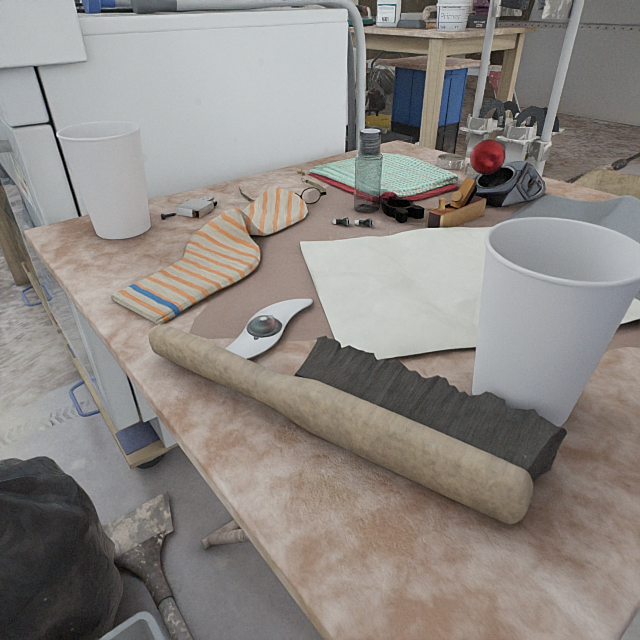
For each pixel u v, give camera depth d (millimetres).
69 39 630
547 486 283
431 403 294
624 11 4013
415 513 269
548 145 1771
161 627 875
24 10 590
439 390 304
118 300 453
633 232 558
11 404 1361
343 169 749
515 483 243
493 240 302
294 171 793
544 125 1746
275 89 862
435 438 265
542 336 269
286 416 320
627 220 571
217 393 353
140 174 560
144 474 1156
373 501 276
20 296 1855
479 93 1920
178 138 797
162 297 450
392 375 317
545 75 4549
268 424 327
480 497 256
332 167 758
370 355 335
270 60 833
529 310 264
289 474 292
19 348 1579
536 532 259
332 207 656
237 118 843
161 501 1073
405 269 501
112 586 786
